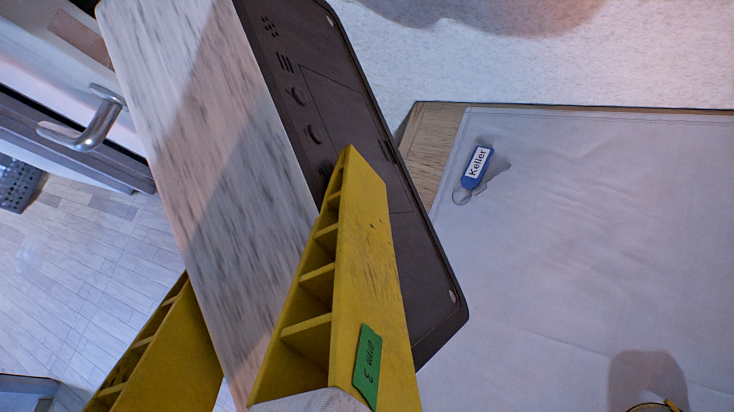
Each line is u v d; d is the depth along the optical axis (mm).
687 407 362
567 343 421
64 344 2253
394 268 124
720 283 380
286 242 127
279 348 94
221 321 137
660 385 376
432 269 181
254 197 131
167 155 144
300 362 97
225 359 137
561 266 448
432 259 186
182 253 143
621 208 440
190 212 141
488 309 468
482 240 498
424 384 473
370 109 201
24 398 2055
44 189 3002
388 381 90
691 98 430
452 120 576
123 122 701
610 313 412
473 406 442
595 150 472
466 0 413
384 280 115
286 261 127
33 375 2290
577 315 425
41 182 3065
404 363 100
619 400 386
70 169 2191
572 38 411
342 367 79
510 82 506
